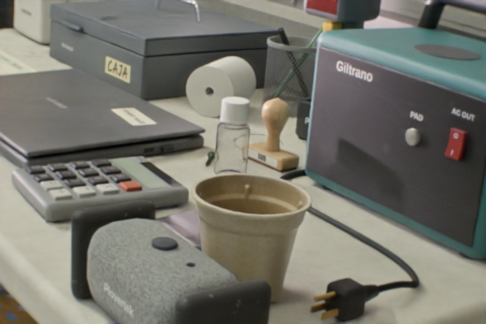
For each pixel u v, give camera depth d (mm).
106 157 1005
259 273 697
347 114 926
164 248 628
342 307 696
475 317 745
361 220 912
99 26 1343
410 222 877
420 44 917
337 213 925
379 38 930
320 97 957
